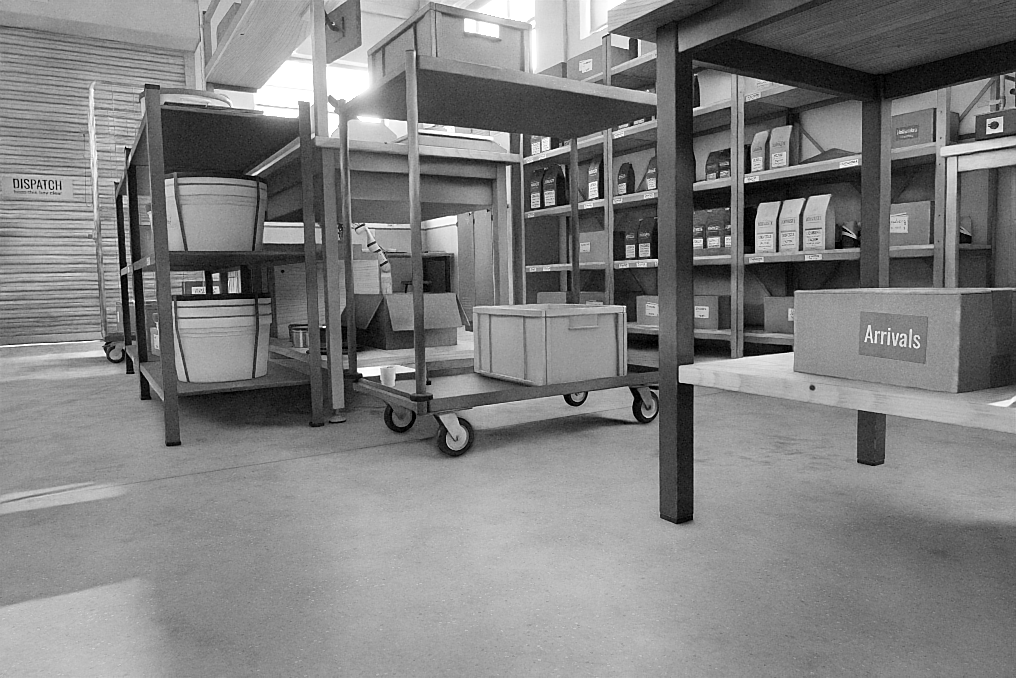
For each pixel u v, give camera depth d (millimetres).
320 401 2153
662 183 1207
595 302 4589
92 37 5795
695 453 1722
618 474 1555
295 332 2697
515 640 847
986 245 2862
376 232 7348
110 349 4122
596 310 1948
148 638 868
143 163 2683
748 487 1435
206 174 2031
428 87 1723
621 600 946
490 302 5650
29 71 5605
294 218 2825
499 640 848
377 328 2572
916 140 2917
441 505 1368
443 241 7309
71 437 2071
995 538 1125
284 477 1592
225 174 2053
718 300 3728
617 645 829
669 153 1188
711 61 1228
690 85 1187
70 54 5748
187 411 2469
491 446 1846
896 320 933
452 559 1100
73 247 5844
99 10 5560
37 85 5639
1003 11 1143
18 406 2652
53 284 5778
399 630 877
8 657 826
